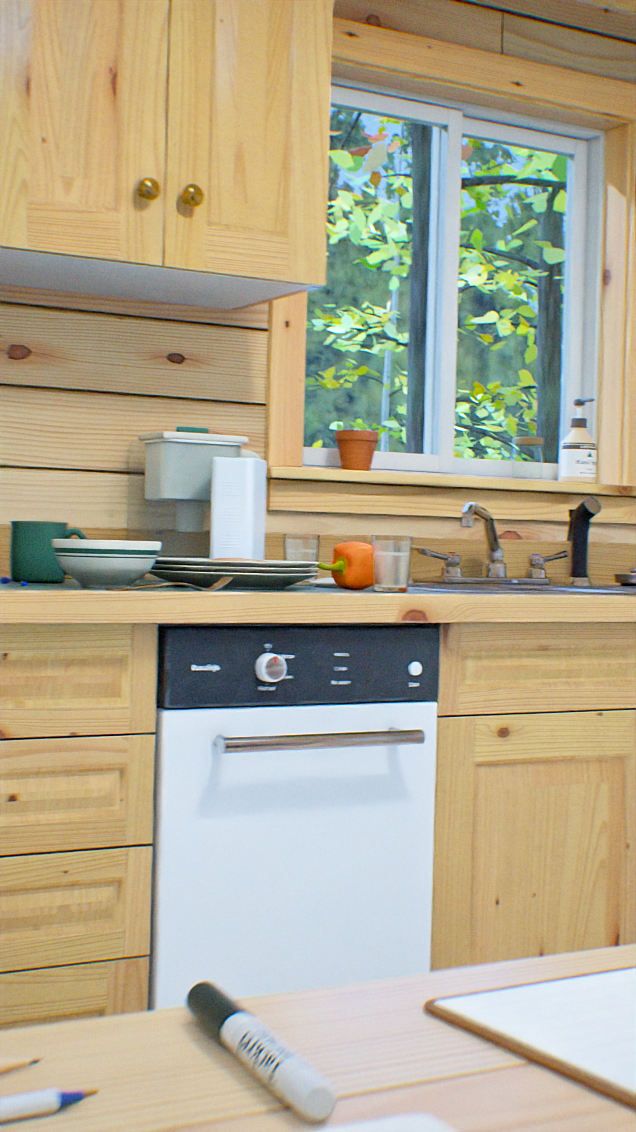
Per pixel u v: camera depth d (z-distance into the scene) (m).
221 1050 0.655
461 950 2.348
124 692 2.069
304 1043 0.667
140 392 2.691
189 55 2.373
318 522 2.874
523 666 2.396
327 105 2.496
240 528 2.496
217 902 2.127
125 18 2.321
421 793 2.291
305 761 2.191
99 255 2.307
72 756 2.030
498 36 3.055
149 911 2.089
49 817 2.020
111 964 2.063
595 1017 0.699
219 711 2.122
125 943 2.073
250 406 2.801
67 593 1.980
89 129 2.296
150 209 2.346
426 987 0.757
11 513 2.580
